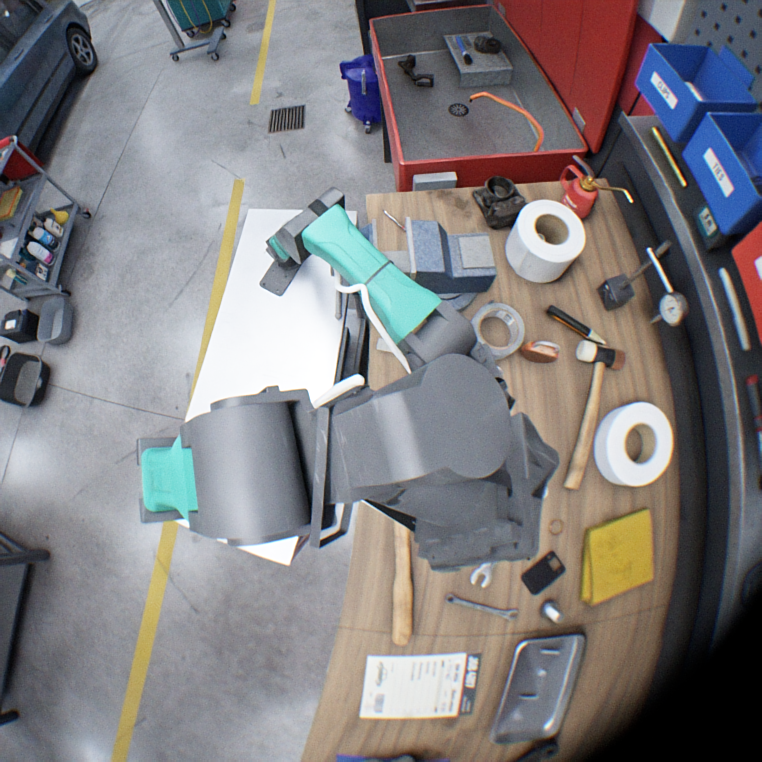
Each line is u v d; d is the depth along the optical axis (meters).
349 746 0.234
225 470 0.155
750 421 0.142
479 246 0.622
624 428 0.371
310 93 2.666
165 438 0.353
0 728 0.682
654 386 0.399
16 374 2.162
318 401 0.212
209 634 0.991
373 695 0.302
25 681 0.918
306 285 0.850
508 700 0.187
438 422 0.120
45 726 0.717
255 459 0.156
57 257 2.457
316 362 0.737
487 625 0.316
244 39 3.571
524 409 0.521
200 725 0.693
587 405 0.451
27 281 2.428
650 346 0.441
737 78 0.209
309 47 3.045
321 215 0.503
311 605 0.967
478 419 0.123
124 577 1.244
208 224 2.305
